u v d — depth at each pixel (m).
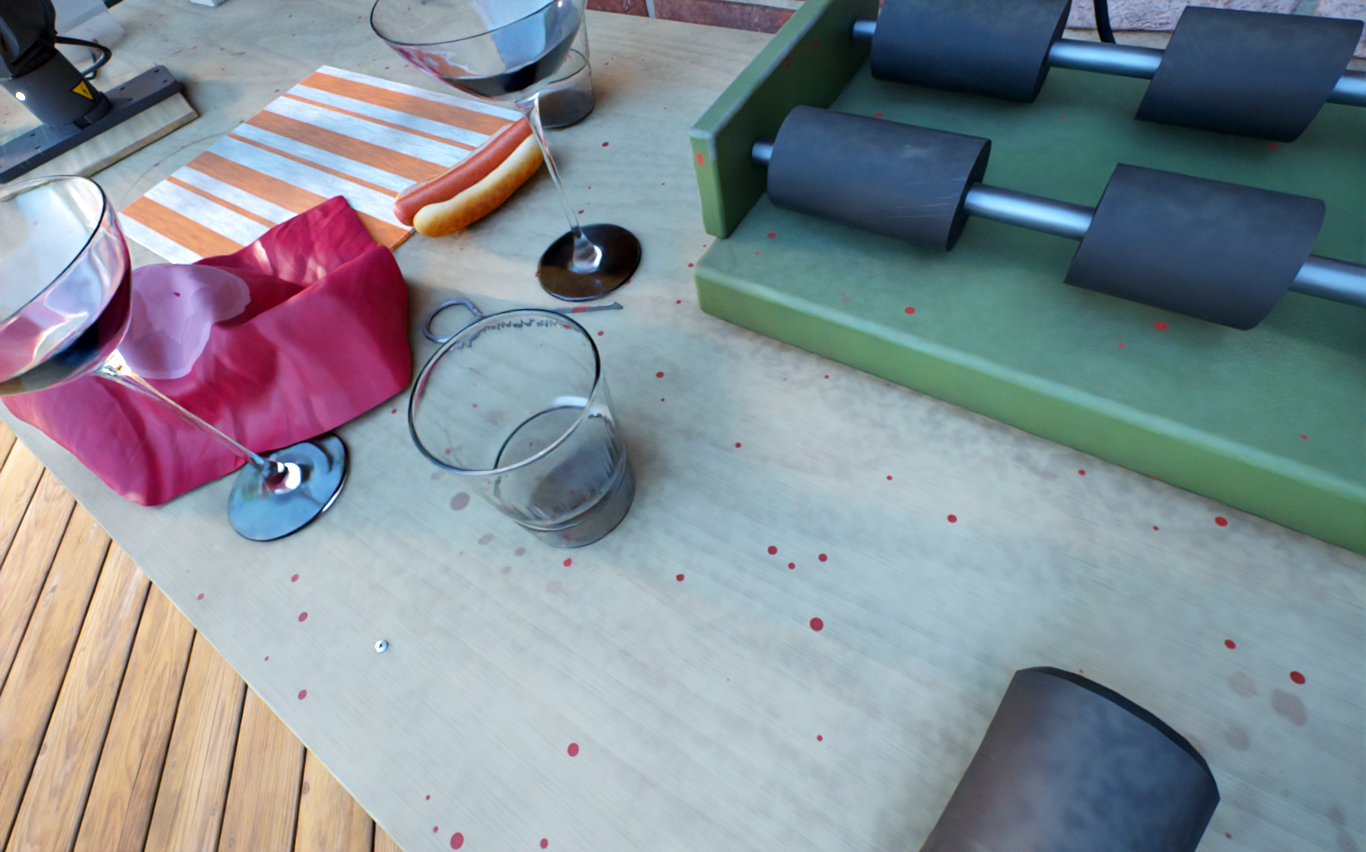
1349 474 0.218
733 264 0.329
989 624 0.258
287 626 0.315
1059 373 0.260
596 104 0.535
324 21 0.747
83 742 1.226
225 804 1.119
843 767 0.240
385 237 0.477
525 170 0.466
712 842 0.234
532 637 0.289
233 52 0.745
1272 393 0.239
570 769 0.256
